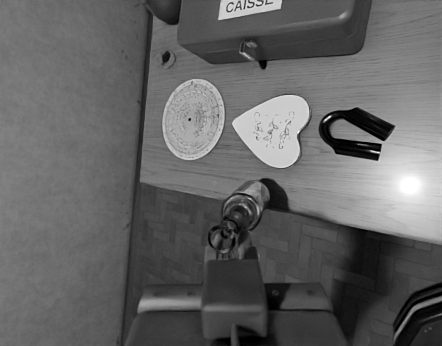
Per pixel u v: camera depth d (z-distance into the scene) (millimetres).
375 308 1105
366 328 1122
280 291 158
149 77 573
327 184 358
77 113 1629
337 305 1189
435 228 292
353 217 339
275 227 1367
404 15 312
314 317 139
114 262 1957
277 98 391
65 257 1659
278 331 133
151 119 566
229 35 348
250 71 430
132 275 2023
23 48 1374
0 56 1302
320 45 328
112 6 1744
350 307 1159
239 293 130
